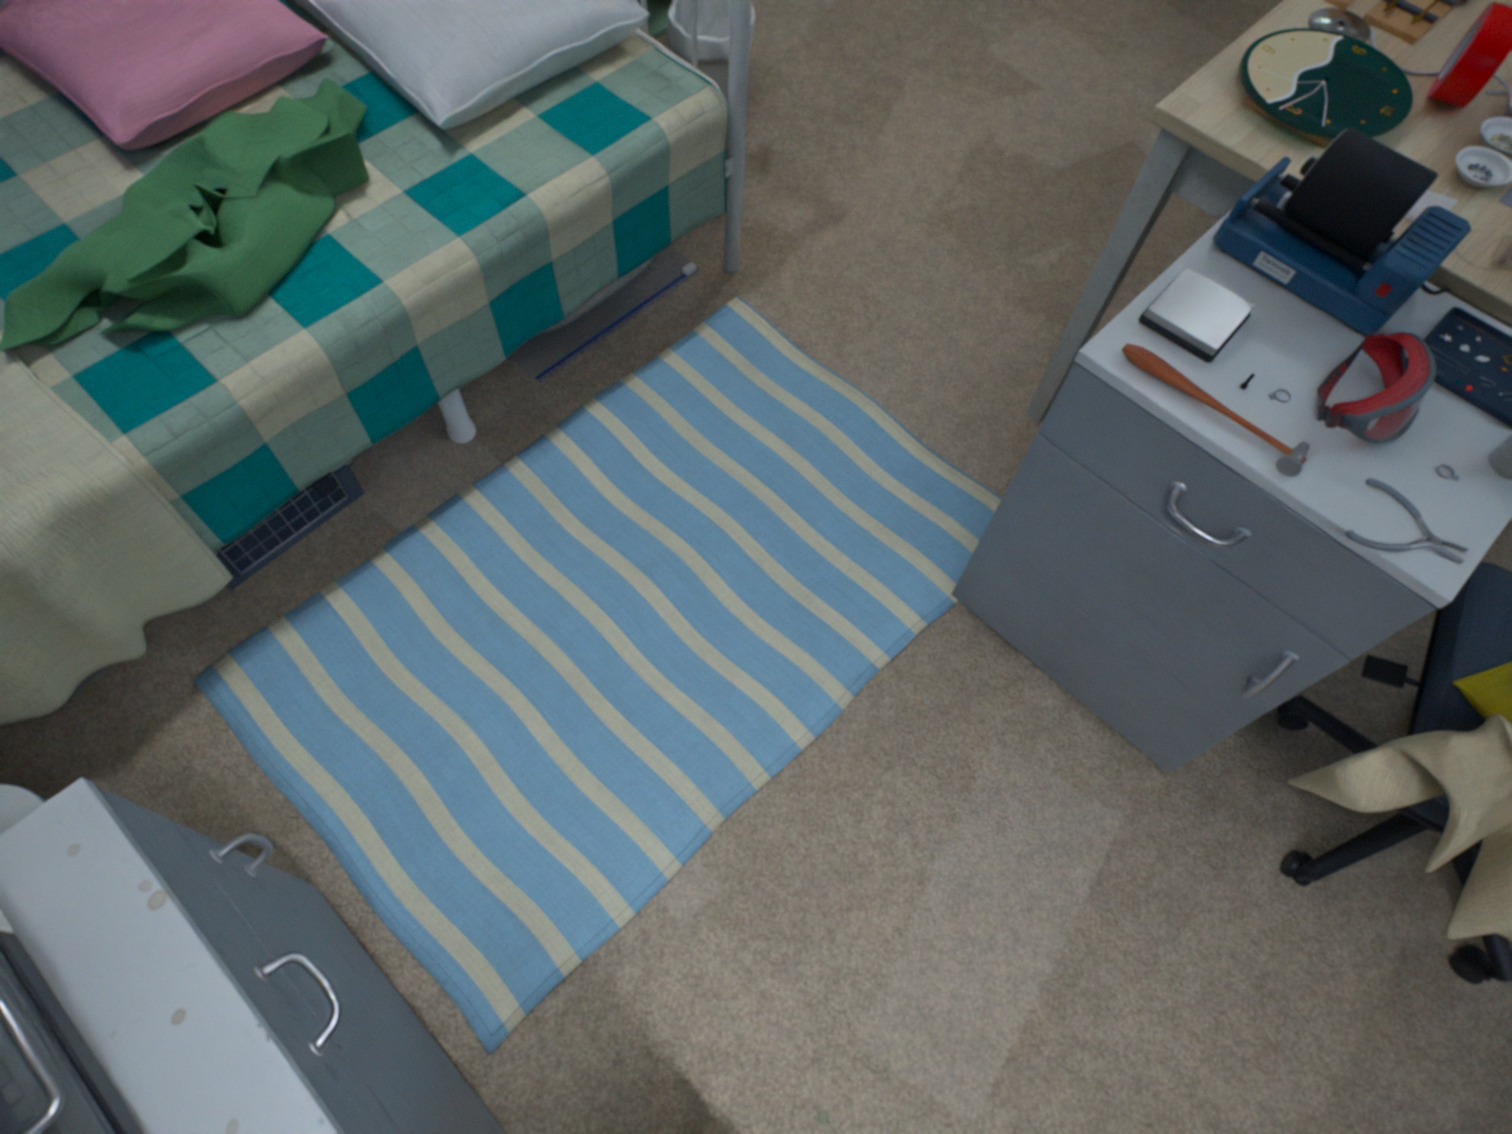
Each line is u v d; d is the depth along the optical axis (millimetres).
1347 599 1161
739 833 1656
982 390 2144
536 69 1738
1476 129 1443
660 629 1827
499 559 1884
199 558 1568
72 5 1667
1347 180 1159
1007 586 1675
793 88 2611
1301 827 1705
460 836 1629
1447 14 1576
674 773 1696
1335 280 1225
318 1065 924
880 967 1564
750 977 1549
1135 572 1406
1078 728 1774
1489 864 1122
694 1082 1476
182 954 895
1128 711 1652
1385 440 1144
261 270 1497
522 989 1522
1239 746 1771
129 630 1548
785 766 1716
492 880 1598
